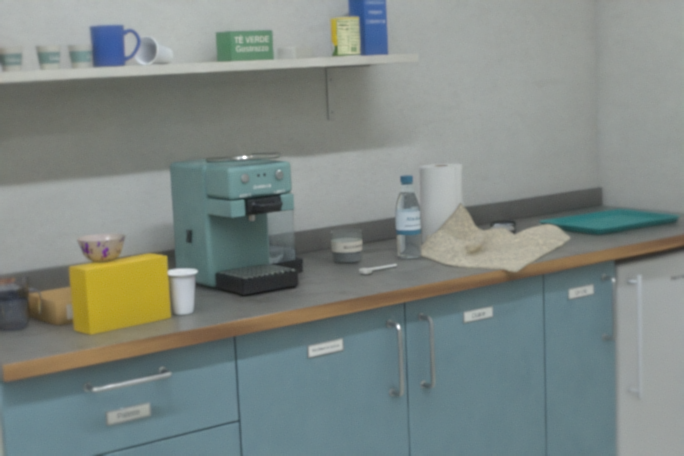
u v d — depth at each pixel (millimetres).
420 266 2890
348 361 2582
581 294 3011
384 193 3383
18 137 2723
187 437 2356
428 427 2740
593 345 3059
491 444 2868
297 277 2678
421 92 3433
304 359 2511
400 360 2618
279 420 2486
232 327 2364
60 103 2777
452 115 3512
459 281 2720
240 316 2407
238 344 2409
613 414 3132
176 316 2435
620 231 3298
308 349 2513
